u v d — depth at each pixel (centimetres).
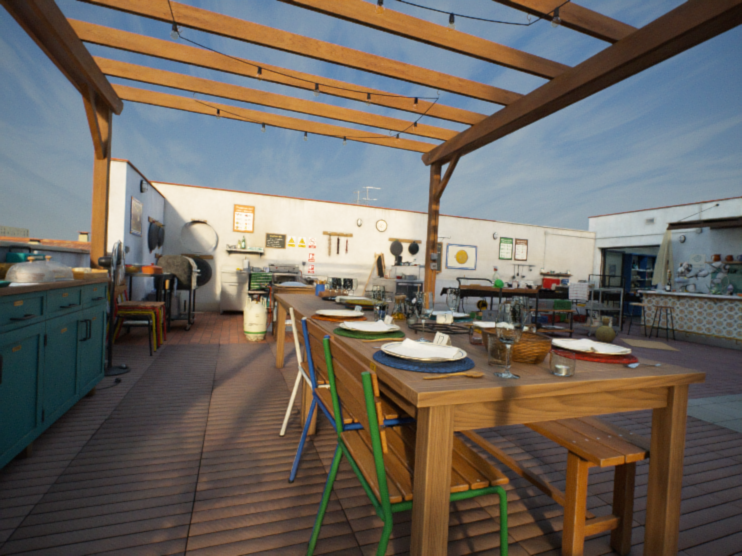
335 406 132.7
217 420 246.3
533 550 142.5
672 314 751.0
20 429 173.9
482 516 161.2
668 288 776.8
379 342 145.9
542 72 292.0
